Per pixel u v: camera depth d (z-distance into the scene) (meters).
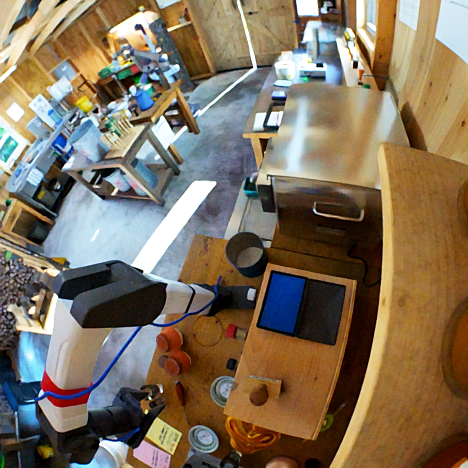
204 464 0.364
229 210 1.814
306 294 0.341
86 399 0.174
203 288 0.460
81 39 2.306
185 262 0.682
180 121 2.636
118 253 1.975
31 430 0.950
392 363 0.089
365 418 0.079
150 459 0.410
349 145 0.344
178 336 0.534
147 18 2.157
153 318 0.248
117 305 0.186
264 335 0.339
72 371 0.158
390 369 0.088
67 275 0.189
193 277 0.652
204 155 2.220
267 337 0.336
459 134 0.185
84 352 0.172
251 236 0.558
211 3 1.927
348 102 0.398
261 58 2.760
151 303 0.238
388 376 0.086
